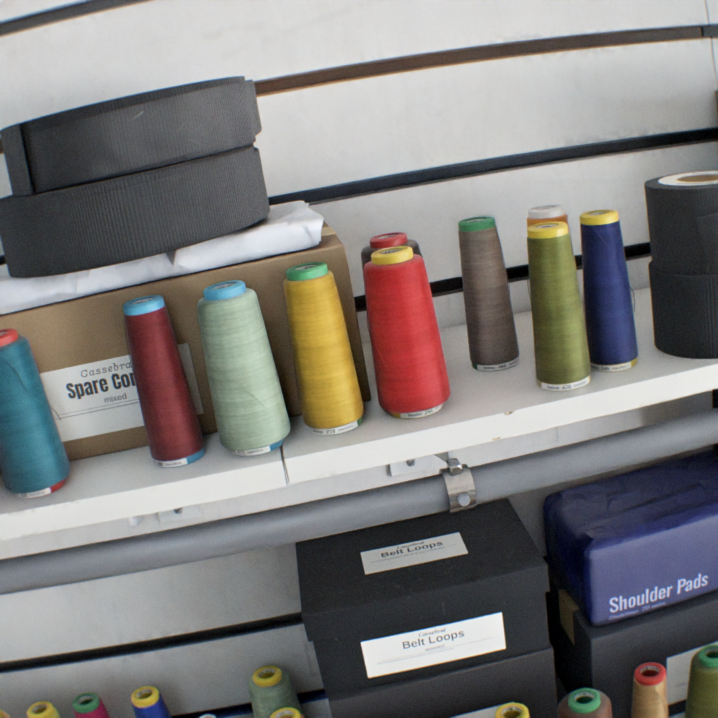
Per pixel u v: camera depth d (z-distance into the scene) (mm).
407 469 847
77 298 614
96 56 709
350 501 596
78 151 544
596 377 630
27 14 689
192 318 627
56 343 617
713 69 787
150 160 552
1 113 710
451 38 748
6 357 556
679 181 624
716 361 618
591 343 639
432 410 617
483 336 673
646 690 712
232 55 727
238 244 613
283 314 635
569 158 807
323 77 757
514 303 822
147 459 623
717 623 780
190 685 885
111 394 633
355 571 774
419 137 768
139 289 616
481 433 600
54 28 697
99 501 572
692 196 594
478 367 686
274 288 629
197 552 584
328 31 732
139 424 642
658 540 748
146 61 717
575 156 807
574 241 814
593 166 797
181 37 716
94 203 547
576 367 611
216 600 861
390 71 763
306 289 583
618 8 759
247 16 719
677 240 613
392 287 586
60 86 712
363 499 596
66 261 562
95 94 718
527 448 864
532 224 667
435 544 795
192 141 565
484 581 726
